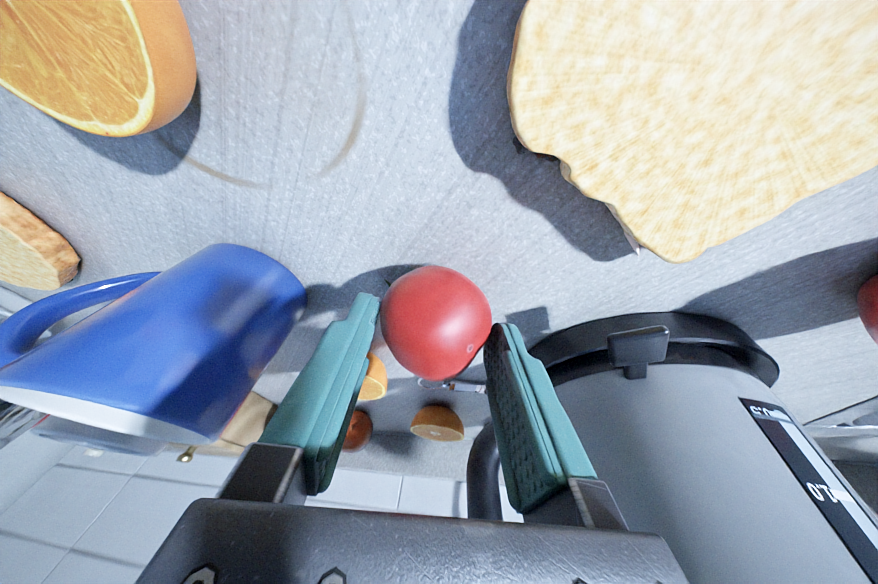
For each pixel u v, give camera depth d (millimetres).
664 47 62
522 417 80
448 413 285
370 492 386
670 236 98
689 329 139
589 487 62
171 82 71
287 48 83
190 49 74
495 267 141
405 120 94
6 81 71
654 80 67
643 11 59
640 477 116
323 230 135
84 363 83
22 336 108
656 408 126
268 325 136
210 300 116
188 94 79
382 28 77
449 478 366
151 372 91
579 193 107
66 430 166
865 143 71
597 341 153
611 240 121
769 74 64
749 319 150
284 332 151
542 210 114
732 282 132
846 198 98
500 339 116
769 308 142
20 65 68
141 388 88
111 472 495
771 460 104
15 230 139
